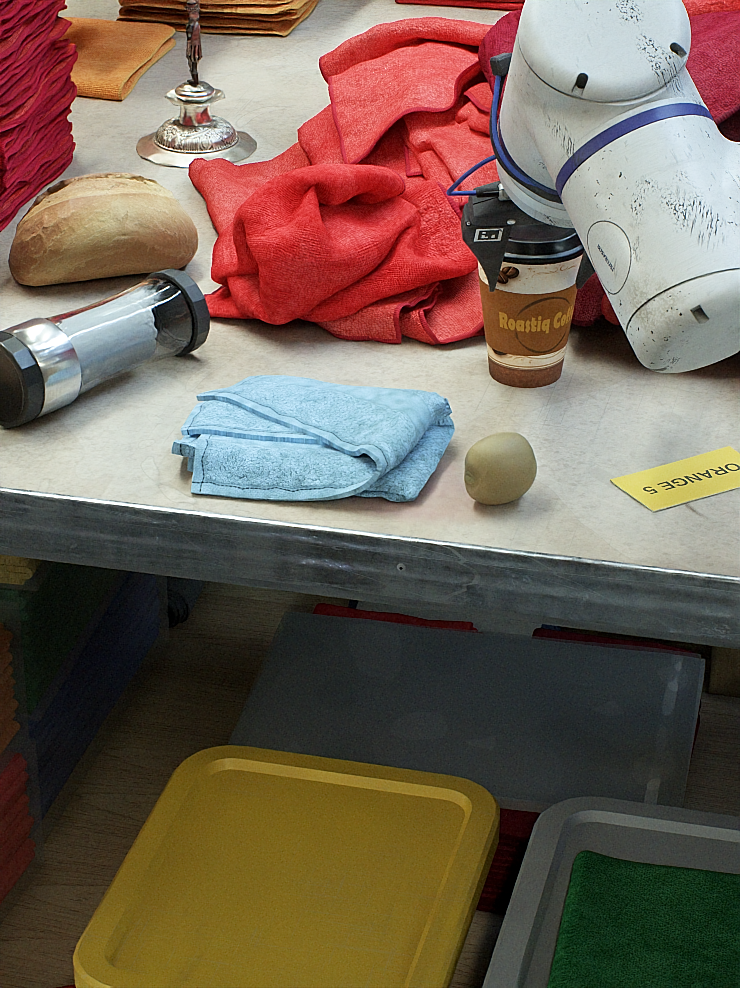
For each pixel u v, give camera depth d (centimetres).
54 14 208.1
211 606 284.0
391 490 159.3
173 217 190.4
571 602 154.3
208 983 192.7
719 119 175.9
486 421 170.6
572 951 192.6
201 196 209.3
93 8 258.3
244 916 200.3
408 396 164.5
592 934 195.0
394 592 157.1
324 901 202.1
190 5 213.5
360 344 182.1
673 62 138.6
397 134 201.4
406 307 184.9
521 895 201.5
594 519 157.9
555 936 198.0
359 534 155.9
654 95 138.3
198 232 201.9
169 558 160.2
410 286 181.6
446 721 243.3
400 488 159.1
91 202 187.9
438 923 198.2
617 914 197.9
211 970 194.2
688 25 139.8
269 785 216.9
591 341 182.6
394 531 156.4
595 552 154.0
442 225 185.4
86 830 244.8
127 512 159.4
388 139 201.4
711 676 266.3
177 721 262.5
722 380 176.6
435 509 159.1
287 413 165.3
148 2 250.3
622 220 137.2
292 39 248.7
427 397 164.8
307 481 159.4
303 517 158.1
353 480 159.0
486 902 232.7
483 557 154.3
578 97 138.2
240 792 215.9
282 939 197.6
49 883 237.1
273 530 157.2
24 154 204.3
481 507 159.3
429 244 185.1
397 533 156.2
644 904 199.4
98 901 234.6
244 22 249.8
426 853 208.0
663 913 198.3
